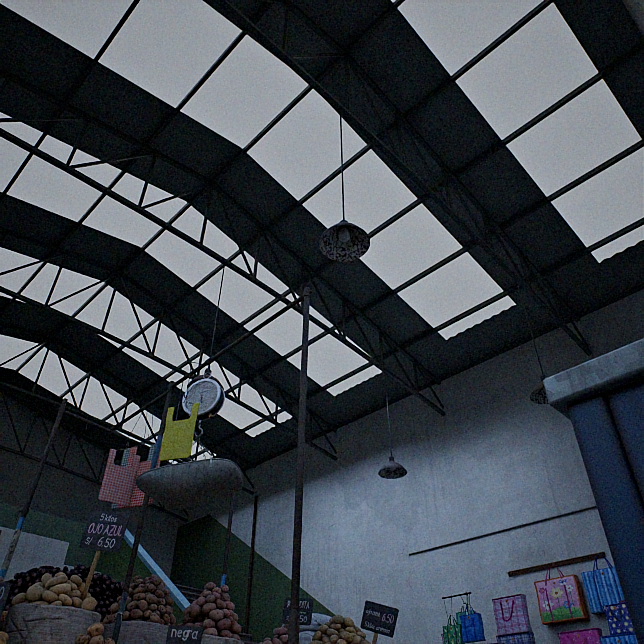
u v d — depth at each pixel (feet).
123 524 11.034
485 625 28.935
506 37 23.379
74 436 51.016
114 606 11.390
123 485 11.679
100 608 12.287
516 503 30.655
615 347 30.530
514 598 25.092
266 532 44.564
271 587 41.419
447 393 37.562
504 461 32.301
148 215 25.601
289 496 44.492
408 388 35.184
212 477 9.735
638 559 1.406
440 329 35.171
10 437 47.073
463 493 33.306
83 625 10.034
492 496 31.869
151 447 12.418
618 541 1.457
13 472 46.028
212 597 12.558
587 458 1.609
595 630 22.291
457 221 25.473
